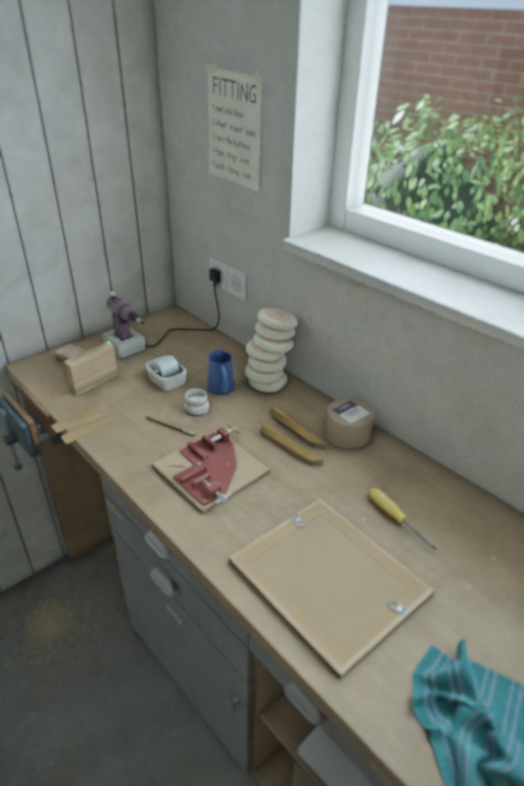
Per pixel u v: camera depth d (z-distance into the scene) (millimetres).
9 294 1578
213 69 1414
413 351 1281
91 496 2099
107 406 1502
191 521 1182
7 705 1737
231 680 1307
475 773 784
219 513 1202
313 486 1273
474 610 1024
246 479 1270
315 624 980
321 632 968
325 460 1344
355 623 984
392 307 1278
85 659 1860
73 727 1689
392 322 1295
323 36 1229
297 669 928
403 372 1327
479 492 1267
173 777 1586
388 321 1303
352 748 961
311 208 1447
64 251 1631
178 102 1570
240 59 1337
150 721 1707
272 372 1529
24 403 1596
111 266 1757
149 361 1606
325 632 968
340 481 1288
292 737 1297
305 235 1448
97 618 1982
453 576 1083
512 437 1171
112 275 1774
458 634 984
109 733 1677
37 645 1896
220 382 1531
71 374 1496
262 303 1631
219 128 1480
